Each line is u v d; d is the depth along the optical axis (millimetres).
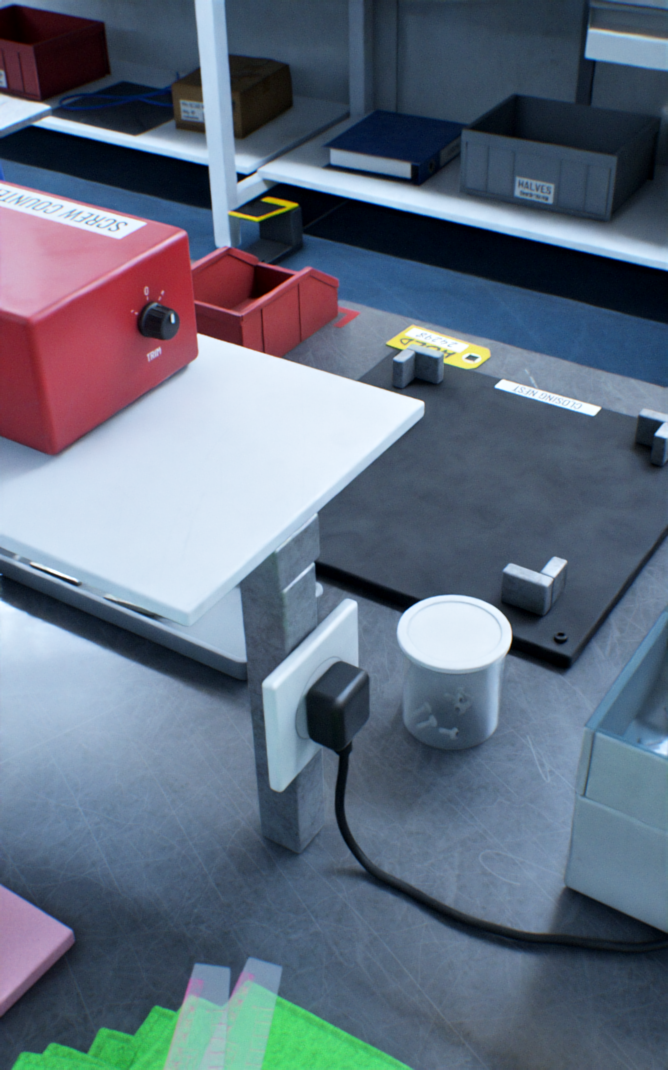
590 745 695
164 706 908
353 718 714
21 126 1251
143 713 903
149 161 4020
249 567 631
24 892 784
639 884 734
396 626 971
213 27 3072
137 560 629
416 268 3379
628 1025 705
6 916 756
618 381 1249
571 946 743
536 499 1076
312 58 3870
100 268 687
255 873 792
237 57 3800
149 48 4184
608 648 946
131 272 695
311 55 3866
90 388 698
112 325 696
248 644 712
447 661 824
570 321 3129
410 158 3324
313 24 3806
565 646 931
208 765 863
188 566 624
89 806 837
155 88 3988
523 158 3138
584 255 3419
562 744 871
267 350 1273
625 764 688
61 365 672
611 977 729
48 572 1021
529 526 1047
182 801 839
